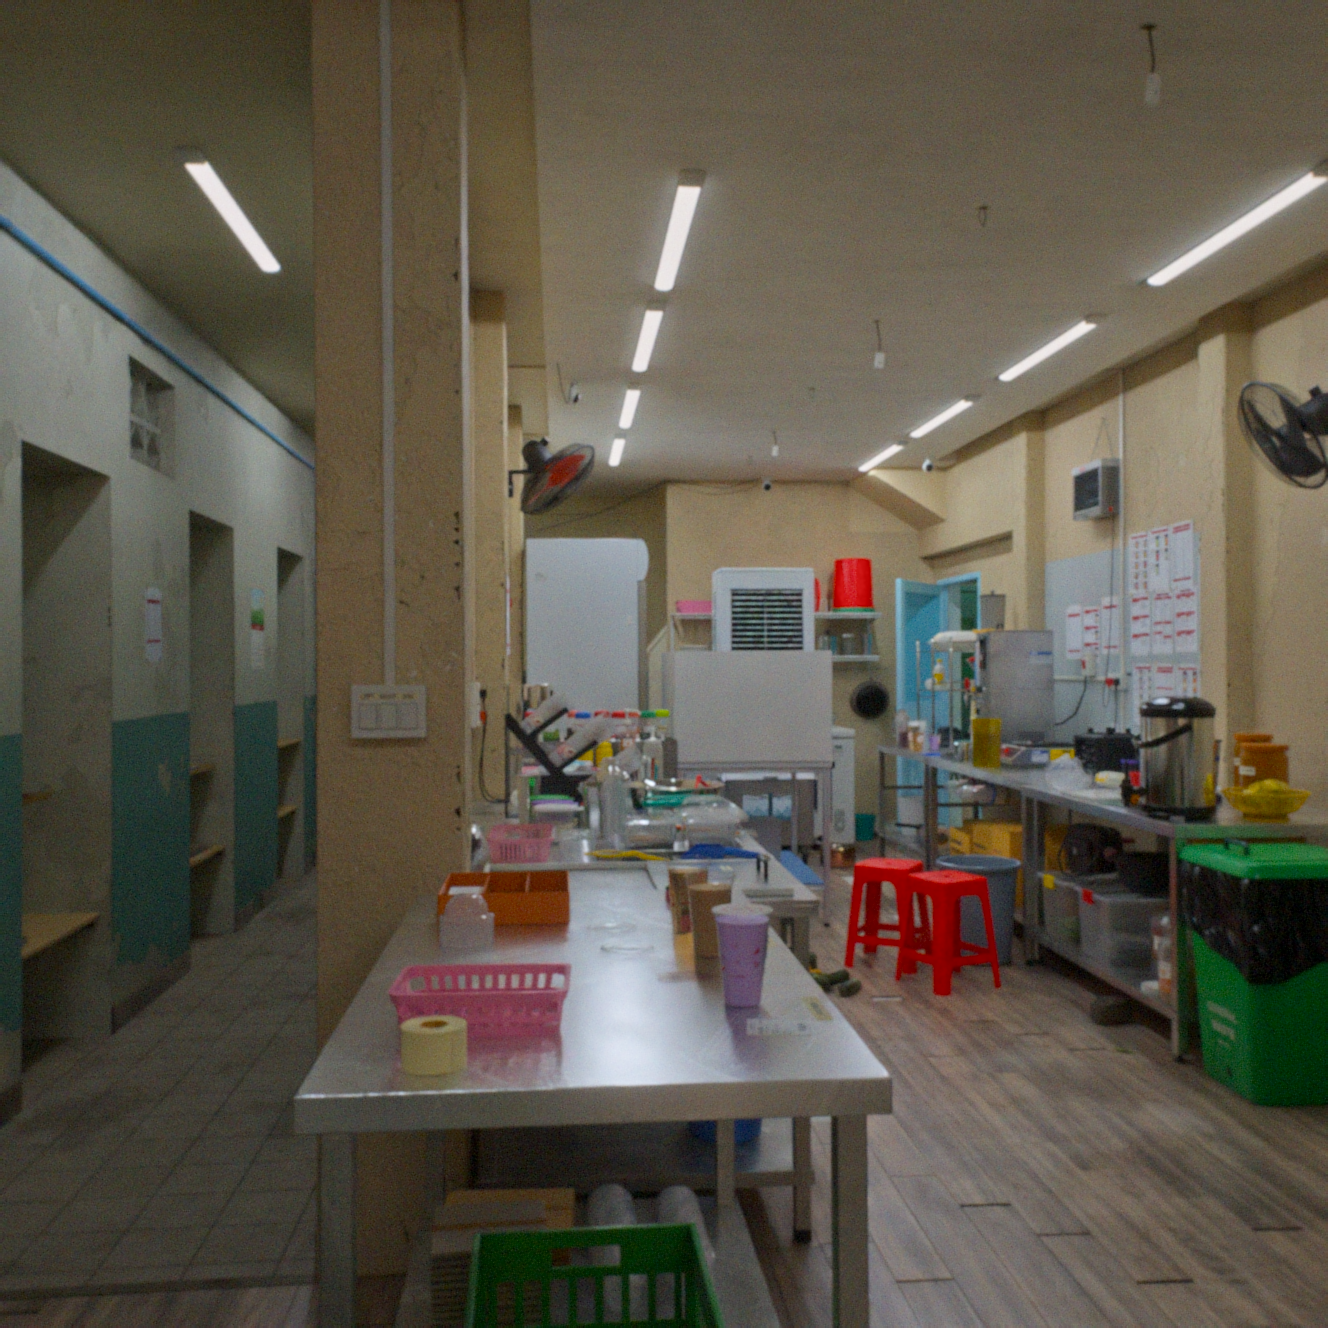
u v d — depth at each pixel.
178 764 5.616
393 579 2.892
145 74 3.386
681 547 10.091
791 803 7.751
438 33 2.916
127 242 4.717
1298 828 4.425
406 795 2.904
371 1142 2.895
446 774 2.911
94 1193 3.367
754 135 3.526
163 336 5.449
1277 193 3.987
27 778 4.767
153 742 5.273
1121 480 6.810
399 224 2.907
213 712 6.577
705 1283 1.928
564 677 7.572
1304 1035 3.971
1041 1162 3.532
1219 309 5.607
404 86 2.909
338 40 2.898
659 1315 2.314
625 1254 2.113
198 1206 3.277
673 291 4.989
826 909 6.650
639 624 7.612
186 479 5.758
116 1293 2.831
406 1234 2.900
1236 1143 3.676
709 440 8.323
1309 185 3.875
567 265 4.659
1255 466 5.542
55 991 4.772
